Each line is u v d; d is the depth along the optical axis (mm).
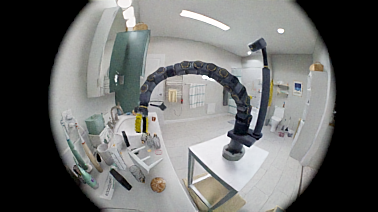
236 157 428
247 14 851
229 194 242
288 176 415
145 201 117
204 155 520
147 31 810
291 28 537
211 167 407
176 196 168
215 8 935
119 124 633
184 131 2366
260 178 662
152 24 1431
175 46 2432
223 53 3184
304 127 632
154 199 136
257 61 2864
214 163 439
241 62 3694
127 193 119
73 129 133
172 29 1837
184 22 1523
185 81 2797
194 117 3161
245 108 401
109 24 239
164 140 1864
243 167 361
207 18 1266
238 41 2173
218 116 3596
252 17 877
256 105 3168
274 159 914
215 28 1711
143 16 1028
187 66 380
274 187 396
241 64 3718
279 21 590
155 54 2115
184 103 2918
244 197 457
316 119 413
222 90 3453
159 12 1030
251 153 470
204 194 624
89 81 279
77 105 188
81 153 133
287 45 1114
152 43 2121
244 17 974
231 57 3388
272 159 938
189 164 636
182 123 2862
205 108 3275
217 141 683
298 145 665
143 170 237
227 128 2552
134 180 191
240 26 1345
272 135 1753
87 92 282
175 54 2495
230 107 3603
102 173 138
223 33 1902
